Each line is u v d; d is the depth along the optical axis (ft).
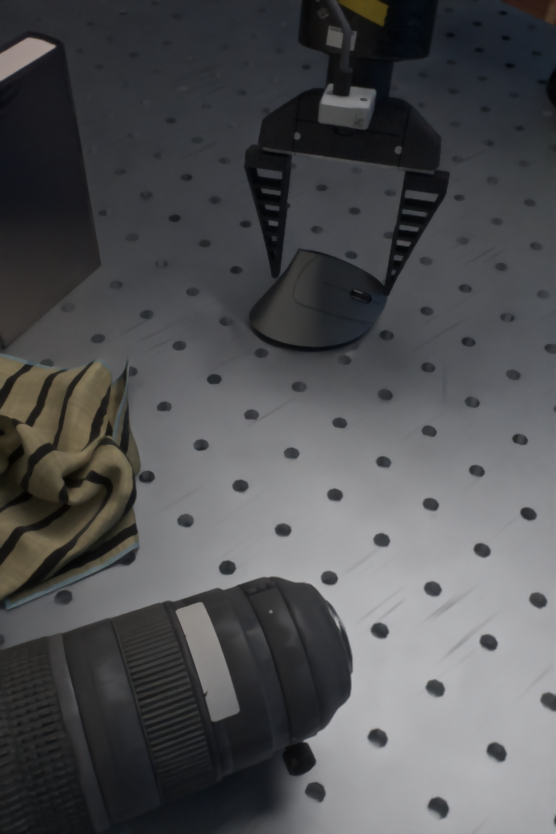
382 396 2.433
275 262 2.467
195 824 1.662
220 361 2.469
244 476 2.203
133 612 1.526
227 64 3.586
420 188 2.267
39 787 1.315
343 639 1.540
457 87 3.496
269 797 1.696
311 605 1.518
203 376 2.429
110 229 2.857
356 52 2.035
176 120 3.300
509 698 1.835
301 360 2.478
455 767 1.740
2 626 1.921
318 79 3.521
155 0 3.951
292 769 1.584
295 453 2.281
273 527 2.103
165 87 3.457
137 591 1.983
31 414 2.308
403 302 2.648
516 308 2.639
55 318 2.573
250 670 1.419
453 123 3.338
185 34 3.748
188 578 2.007
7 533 2.010
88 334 2.531
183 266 2.741
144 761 1.361
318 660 1.457
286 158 2.304
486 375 2.452
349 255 2.818
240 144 3.202
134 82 3.477
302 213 2.934
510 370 2.470
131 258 2.762
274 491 2.174
